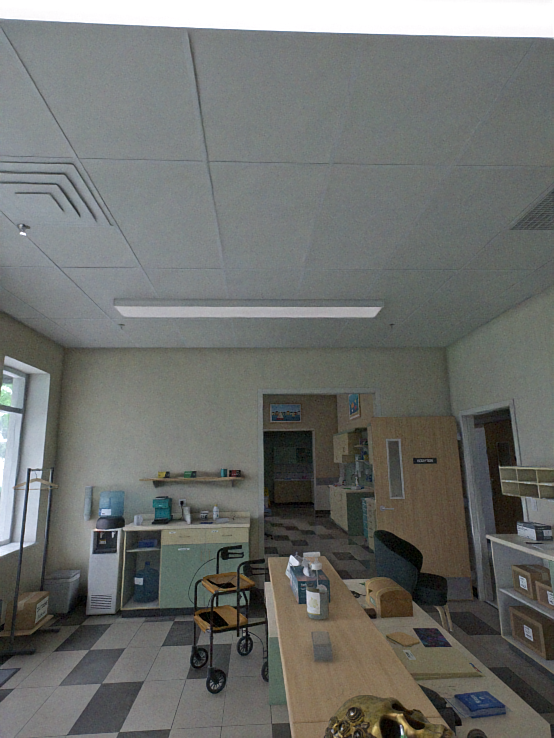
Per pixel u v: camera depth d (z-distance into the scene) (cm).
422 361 577.1
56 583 472.7
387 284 369.2
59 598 470.3
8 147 203.4
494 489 717.1
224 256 313.5
